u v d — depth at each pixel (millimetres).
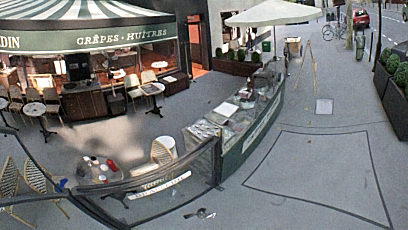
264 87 1954
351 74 2024
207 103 3230
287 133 1496
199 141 1185
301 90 2681
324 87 2301
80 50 980
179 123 2496
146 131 2205
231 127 1354
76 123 1981
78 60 2793
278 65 4777
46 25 823
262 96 1858
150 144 1822
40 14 1027
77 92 2275
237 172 1008
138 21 1373
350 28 3668
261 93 1951
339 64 2935
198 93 3830
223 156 907
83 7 2050
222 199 517
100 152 1350
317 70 3315
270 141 1476
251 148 1273
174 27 1643
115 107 2653
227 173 901
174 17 1662
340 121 931
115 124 2315
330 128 969
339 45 4397
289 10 2375
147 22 1434
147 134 2111
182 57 4836
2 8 935
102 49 1105
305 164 581
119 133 2032
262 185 582
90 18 1086
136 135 2047
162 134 2134
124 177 908
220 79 4633
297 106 2142
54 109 1761
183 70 4769
